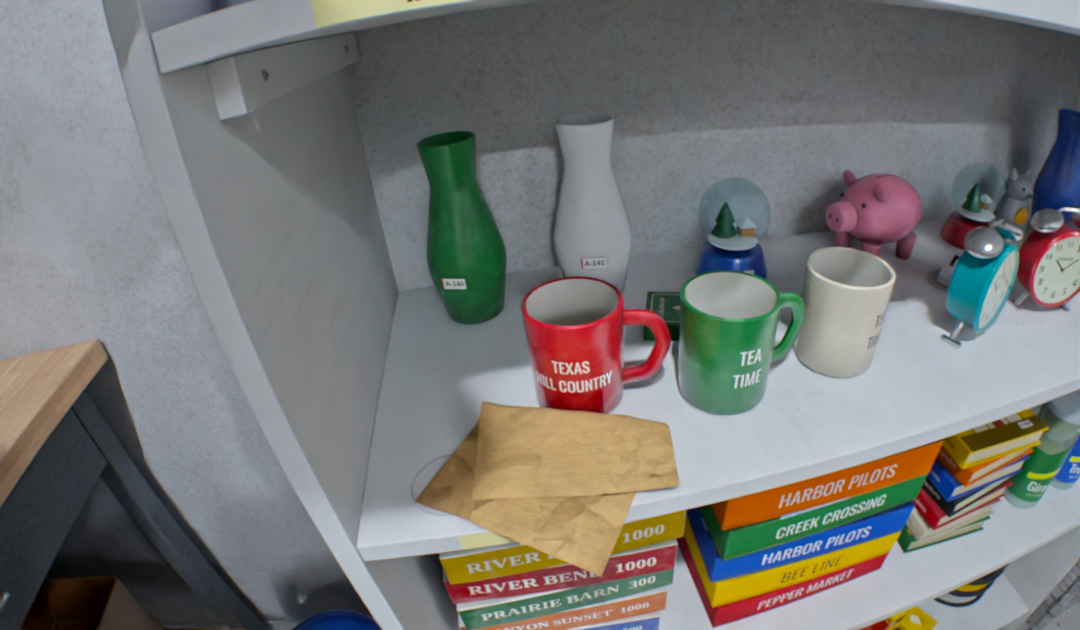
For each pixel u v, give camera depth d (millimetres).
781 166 673
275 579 1021
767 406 449
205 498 872
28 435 496
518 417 441
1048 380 418
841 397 445
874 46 594
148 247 621
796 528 547
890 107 642
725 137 643
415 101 571
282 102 342
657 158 647
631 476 388
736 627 640
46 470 557
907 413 417
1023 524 668
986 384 430
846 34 583
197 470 835
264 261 295
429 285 695
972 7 218
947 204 738
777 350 465
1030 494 670
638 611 619
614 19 552
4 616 420
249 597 1050
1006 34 592
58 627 732
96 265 618
